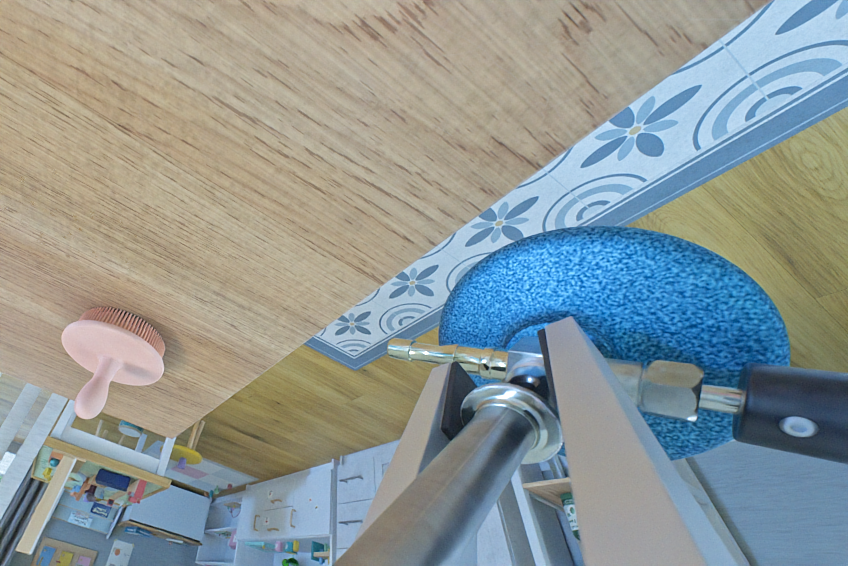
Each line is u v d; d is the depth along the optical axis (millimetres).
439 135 139
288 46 128
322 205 172
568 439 56
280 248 197
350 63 128
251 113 147
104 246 224
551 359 77
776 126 663
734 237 824
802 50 586
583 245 104
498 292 122
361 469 2045
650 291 95
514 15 110
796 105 637
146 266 230
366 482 1970
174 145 164
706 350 90
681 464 1228
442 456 66
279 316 241
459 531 53
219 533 3515
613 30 108
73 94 156
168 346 299
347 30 121
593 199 823
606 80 117
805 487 1046
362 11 116
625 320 99
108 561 3496
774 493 1086
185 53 136
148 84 147
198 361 308
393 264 190
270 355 279
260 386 1809
